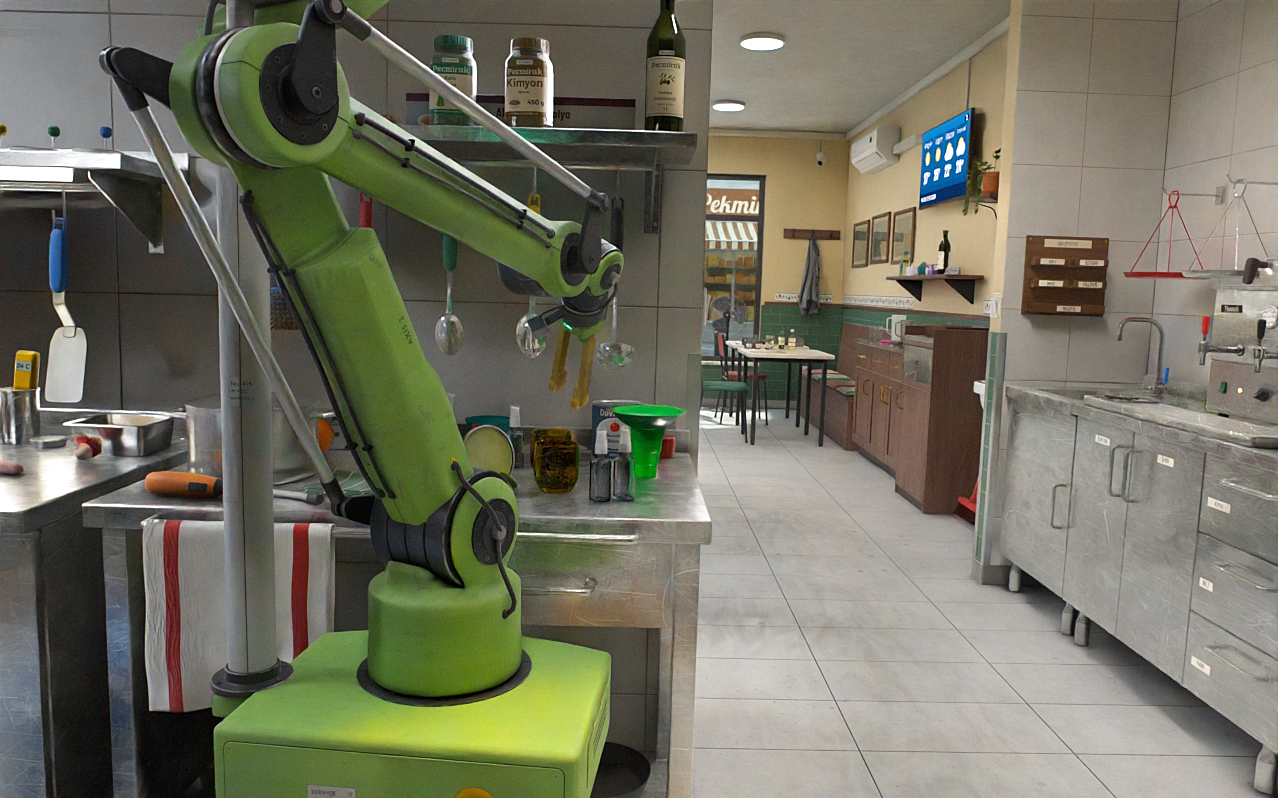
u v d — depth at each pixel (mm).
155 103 1923
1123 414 2897
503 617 1009
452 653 976
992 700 2768
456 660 978
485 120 928
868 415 6587
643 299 1983
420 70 838
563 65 1924
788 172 9309
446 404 951
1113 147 3686
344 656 1086
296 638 1369
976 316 5701
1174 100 3640
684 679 1470
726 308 9124
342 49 1915
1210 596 2432
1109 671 3006
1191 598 2521
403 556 999
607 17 1914
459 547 969
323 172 866
